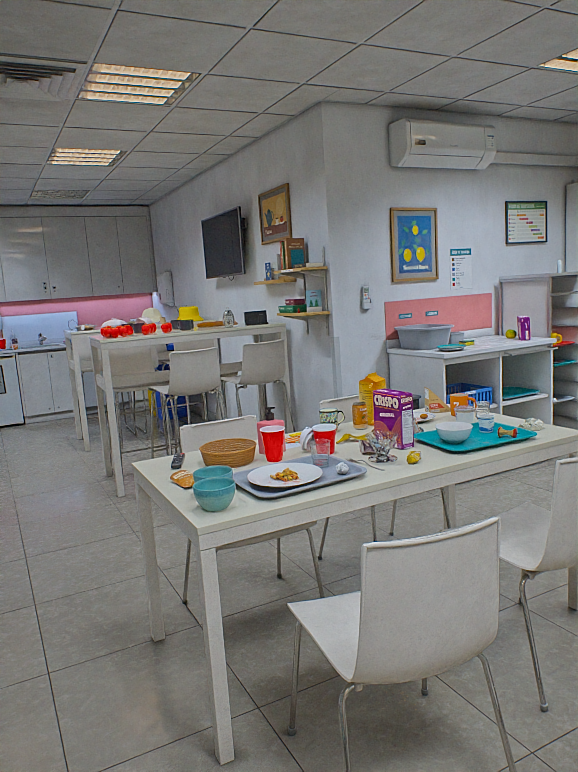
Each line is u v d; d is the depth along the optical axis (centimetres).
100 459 532.2
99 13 249.7
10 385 697.8
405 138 398.8
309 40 291.8
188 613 264.8
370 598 135.8
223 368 477.8
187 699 208.5
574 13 283.6
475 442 231.0
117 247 762.5
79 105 364.7
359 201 409.6
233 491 178.1
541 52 329.0
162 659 232.5
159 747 187.3
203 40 283.2
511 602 255.9
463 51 321.4
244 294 539.3
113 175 576.1
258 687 212.3
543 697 191.3
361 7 260.5
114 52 290.2
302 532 344.1
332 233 402.9
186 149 493.2
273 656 229.6
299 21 270.0
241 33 280.3
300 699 204.6
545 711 190.8
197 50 294.4
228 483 184.5
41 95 334.3
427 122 404.8
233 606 268.1
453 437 228.0
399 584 135.6
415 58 324.9
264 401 491.6
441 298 450.1
